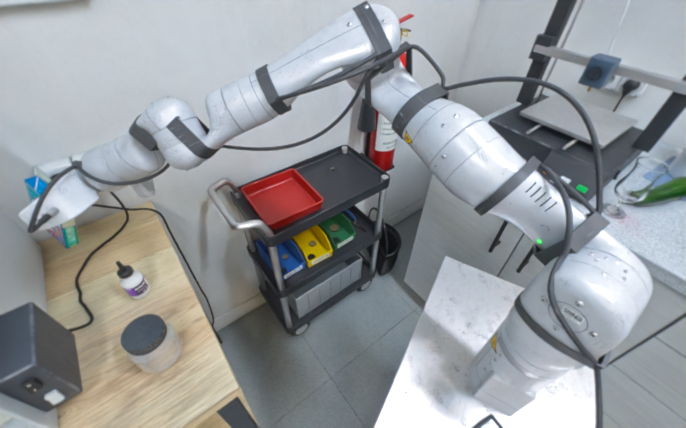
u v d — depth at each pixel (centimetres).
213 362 56.9
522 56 124.5
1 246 59.0
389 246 175.7
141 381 54.4
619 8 97.3
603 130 84.5
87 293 66.6
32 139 66.0
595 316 30.3
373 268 145.0
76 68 64.1
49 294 66.2
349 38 41.6
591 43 106.0
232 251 121.0
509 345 42.3
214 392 53.4
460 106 40.0
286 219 92.2
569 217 33.0
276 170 111.9
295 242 118.8
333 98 109.6
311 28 90.3
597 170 34.0
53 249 74.9
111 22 63.4
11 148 64.8
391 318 148.7
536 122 93.4
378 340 140.9
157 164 50.0
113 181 50.0
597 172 34.0
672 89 72.2
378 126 119.4
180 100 45.5
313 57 42.3
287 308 116.7
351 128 123.5
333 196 104.4
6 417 49.1
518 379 43.3
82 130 70.5
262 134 100.0
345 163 118.2
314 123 110.6
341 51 41.7
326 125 114.6
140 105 74.7
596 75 78.5
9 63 58.0
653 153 96.0
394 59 43.7
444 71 139.8
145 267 71.7
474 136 37.2
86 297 65.9
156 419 50.4
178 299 65.9
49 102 64.4
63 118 67.2
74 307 64.2
